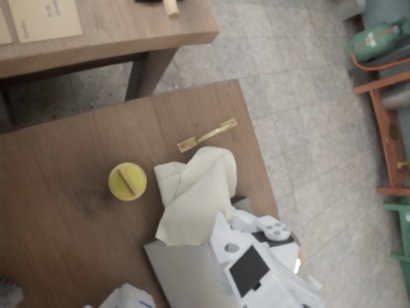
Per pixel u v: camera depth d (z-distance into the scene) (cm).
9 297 23.3
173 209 31.3
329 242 179.6
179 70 128.8
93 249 29.9
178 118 37.2
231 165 35.3
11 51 21.9
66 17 24.6
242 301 11.7
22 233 25.9
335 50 203.3
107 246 30.9
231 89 42.3
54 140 28.6
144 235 33.5
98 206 30.8
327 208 179.9
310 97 178.6
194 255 34.8
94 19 26.3
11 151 25.9
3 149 25.5
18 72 24.9
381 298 220.8
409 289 245.6
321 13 199.3
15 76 32.2
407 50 157.6
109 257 30.8
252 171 43.2
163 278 32.3
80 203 29.7
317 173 176.1
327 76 192.5
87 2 25.9
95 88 107.3
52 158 28.3
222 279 15.6
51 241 27.4
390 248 233.2
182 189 35.4
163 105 36.2
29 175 26.8
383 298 223.0
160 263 32.3
